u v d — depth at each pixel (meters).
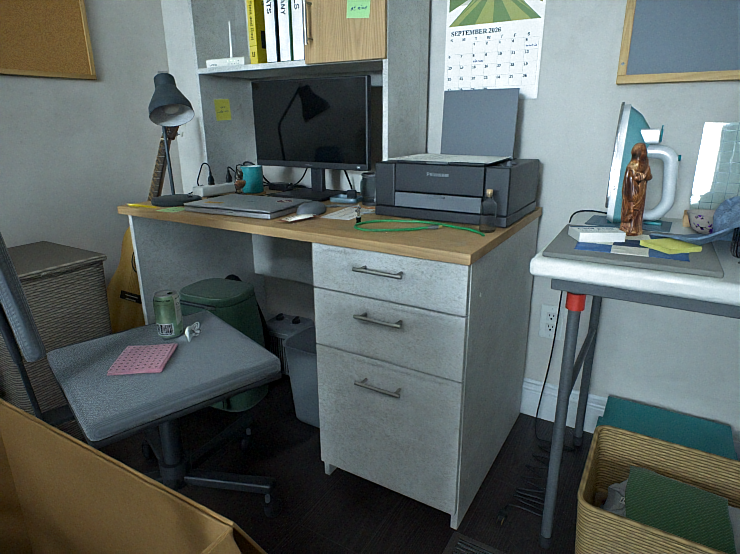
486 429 1.364
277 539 1.236
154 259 1.723
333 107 1.617
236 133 1.958
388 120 1.431
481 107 1.467
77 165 1.960
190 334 1.295
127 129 2.115
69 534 0.602
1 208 1.758
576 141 1.449
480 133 1.483
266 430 1.669
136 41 2.091
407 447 1.244
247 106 1.986
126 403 1.018
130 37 2.066
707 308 0.866
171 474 1.290
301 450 1.567
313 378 1.609
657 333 1.471
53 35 1.806
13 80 1.730
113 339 1.311
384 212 1.396
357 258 1.171
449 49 1.564
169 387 1.076
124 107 2.089
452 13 1.531
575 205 1.496
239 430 1.495
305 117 1.685
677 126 1.313
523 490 1.392
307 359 1.595
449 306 1.077
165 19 2.171
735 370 1.391
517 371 1.603
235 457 1.537
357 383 1.230
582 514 1.078
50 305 1.458
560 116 1.453
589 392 1.624
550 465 1.144
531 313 1.656
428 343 1.130
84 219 2.016
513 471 1.467
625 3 1.302
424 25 1.533
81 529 0.579
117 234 2.148
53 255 1.557
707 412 1.456
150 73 2.167
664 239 1.017
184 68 2.189
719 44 1.210
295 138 1.730
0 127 1.718
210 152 1.862
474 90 1.468
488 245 1.101
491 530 1.258
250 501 1.360
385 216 1.398
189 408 1.075
